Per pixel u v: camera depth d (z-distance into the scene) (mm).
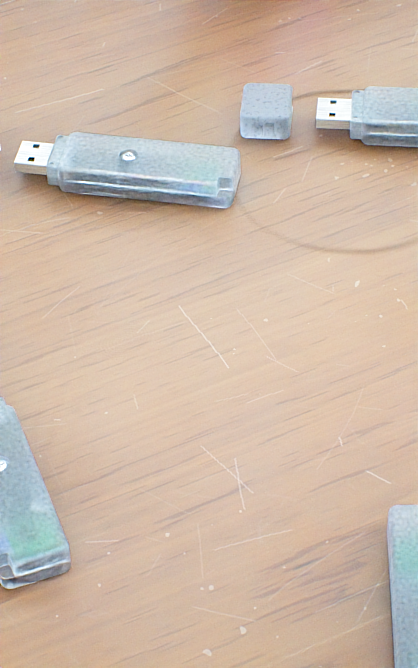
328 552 432
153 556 432
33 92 549
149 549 434
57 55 561
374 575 427
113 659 413
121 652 415
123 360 475
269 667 411
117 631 418
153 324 483
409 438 455
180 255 501
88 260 500
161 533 437
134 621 420
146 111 542
